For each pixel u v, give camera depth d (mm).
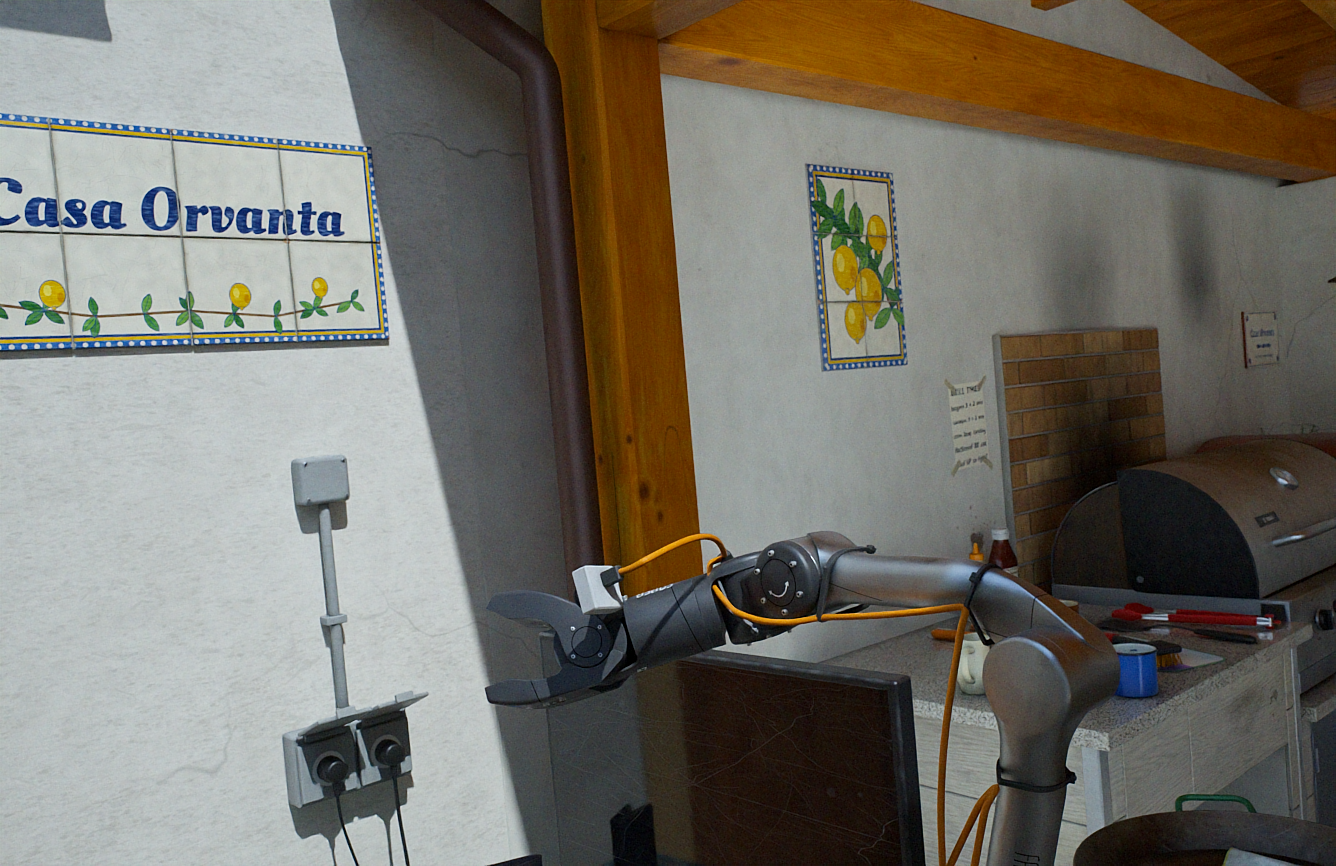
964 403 2751
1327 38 3598
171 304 1513
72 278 1433
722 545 961
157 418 1505
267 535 1599
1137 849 1562
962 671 1987
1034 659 726
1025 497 2870
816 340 2395
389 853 1708
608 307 1774
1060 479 2996
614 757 1359
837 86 2200
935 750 2032
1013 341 2853
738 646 2214
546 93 1726
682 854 1288
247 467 1583
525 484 1892
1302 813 2339
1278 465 2827
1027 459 2884
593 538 1757
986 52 2466
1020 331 2931
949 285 2726
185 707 1517
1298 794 2332
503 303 1874
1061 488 2987
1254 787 2368
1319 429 4062
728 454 2211
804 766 1146
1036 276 2991
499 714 1845
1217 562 2487
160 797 1493
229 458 1566
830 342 2412
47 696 1408
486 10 1678
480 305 1844
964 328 2762
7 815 1375
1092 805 1803
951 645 2411
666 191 1829
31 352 1407
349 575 1679
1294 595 2468
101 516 1455
